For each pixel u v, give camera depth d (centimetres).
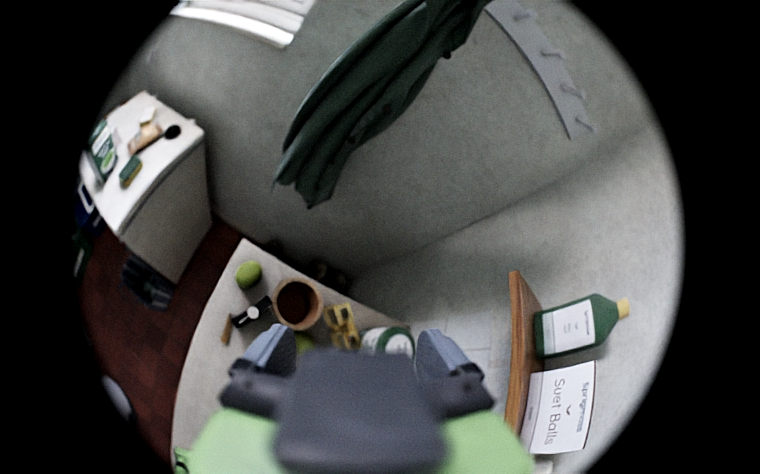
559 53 13.9
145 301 53.4
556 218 41.3
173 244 62.6
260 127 56.1
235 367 5.9
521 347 19.9
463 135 46.4
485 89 34.3
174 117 38.4
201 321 31.0
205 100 45.3
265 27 28.8
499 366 35.9
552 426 10.8
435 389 5.7
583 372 12.4
